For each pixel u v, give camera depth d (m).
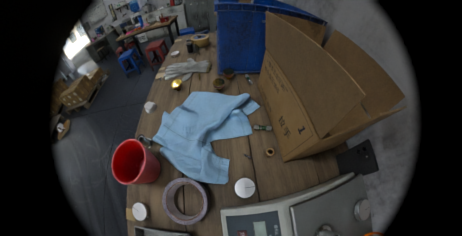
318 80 0.145
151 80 1.721
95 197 0.721
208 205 0.231
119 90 1.611
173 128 0.340
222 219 0.204
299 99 0.219
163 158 0.302
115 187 0.855
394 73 0.145
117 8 1.608
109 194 0.796
